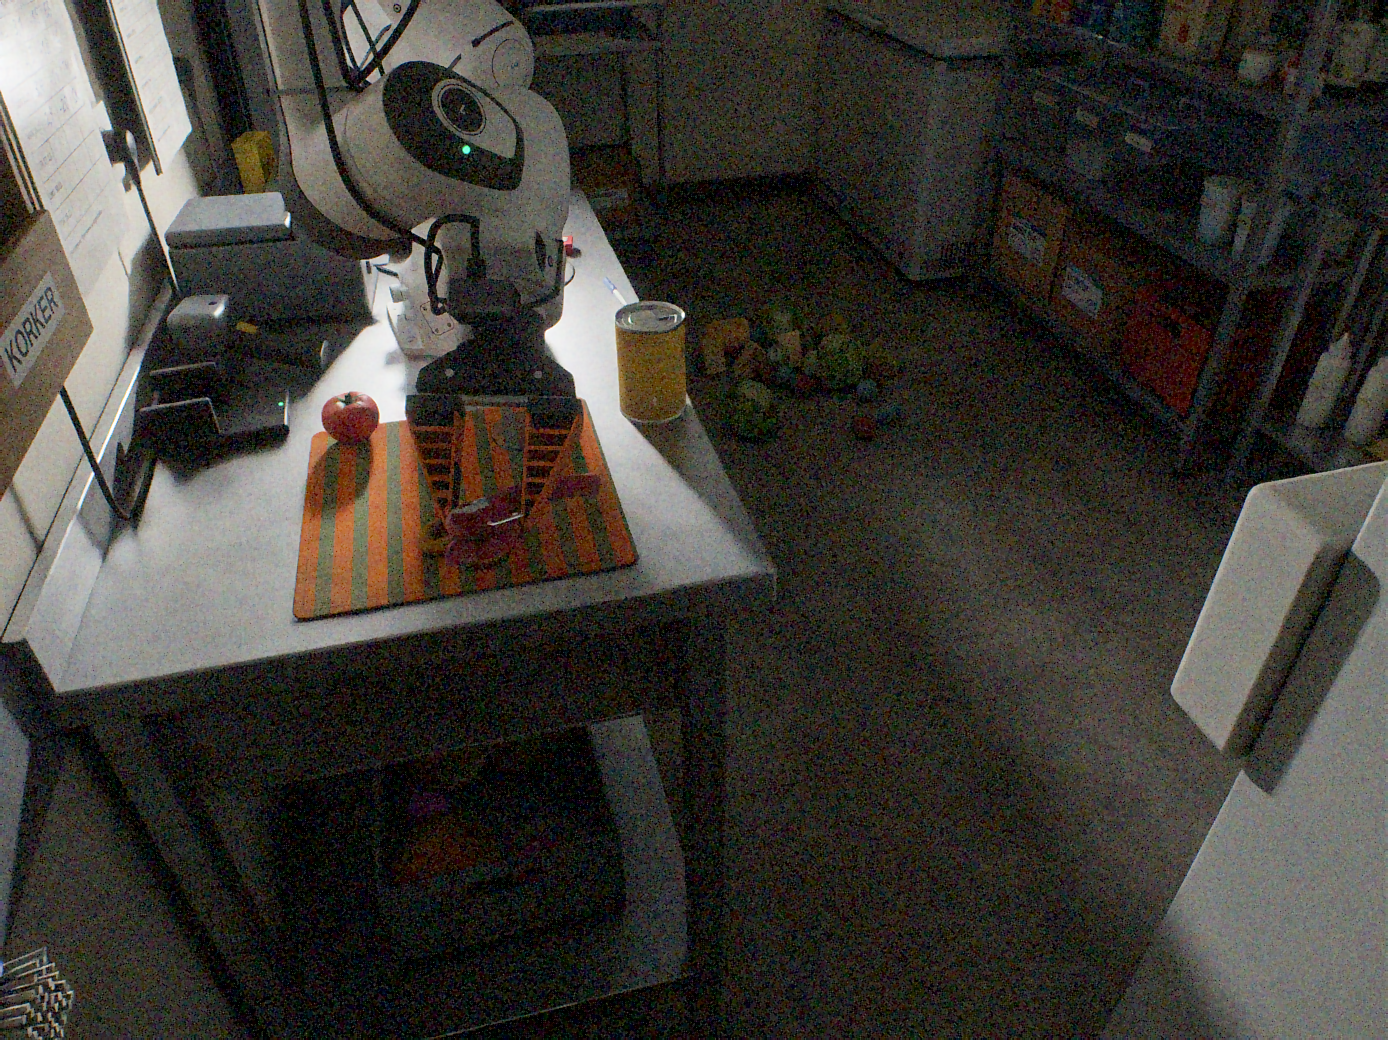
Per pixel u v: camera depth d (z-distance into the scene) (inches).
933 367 119.86
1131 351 105.13
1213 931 23.28
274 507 36.36
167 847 34.03
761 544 34.48
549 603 31.99
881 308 133.70
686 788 40.83
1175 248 95.03
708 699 36.87
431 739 36.50
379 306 50.79
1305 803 19.81
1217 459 103.19
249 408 41.08
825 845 65.24
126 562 33.72
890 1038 54.78
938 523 94.17
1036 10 111.55
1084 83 111.27
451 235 25.36
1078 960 58.40
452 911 47.38
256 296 47.48
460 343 27.34
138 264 44.79
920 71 124.71
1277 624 19.38
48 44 33.35
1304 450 88.33
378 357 46.12
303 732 34.65
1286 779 20.25
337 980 48.35
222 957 38.40
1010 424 108.98
